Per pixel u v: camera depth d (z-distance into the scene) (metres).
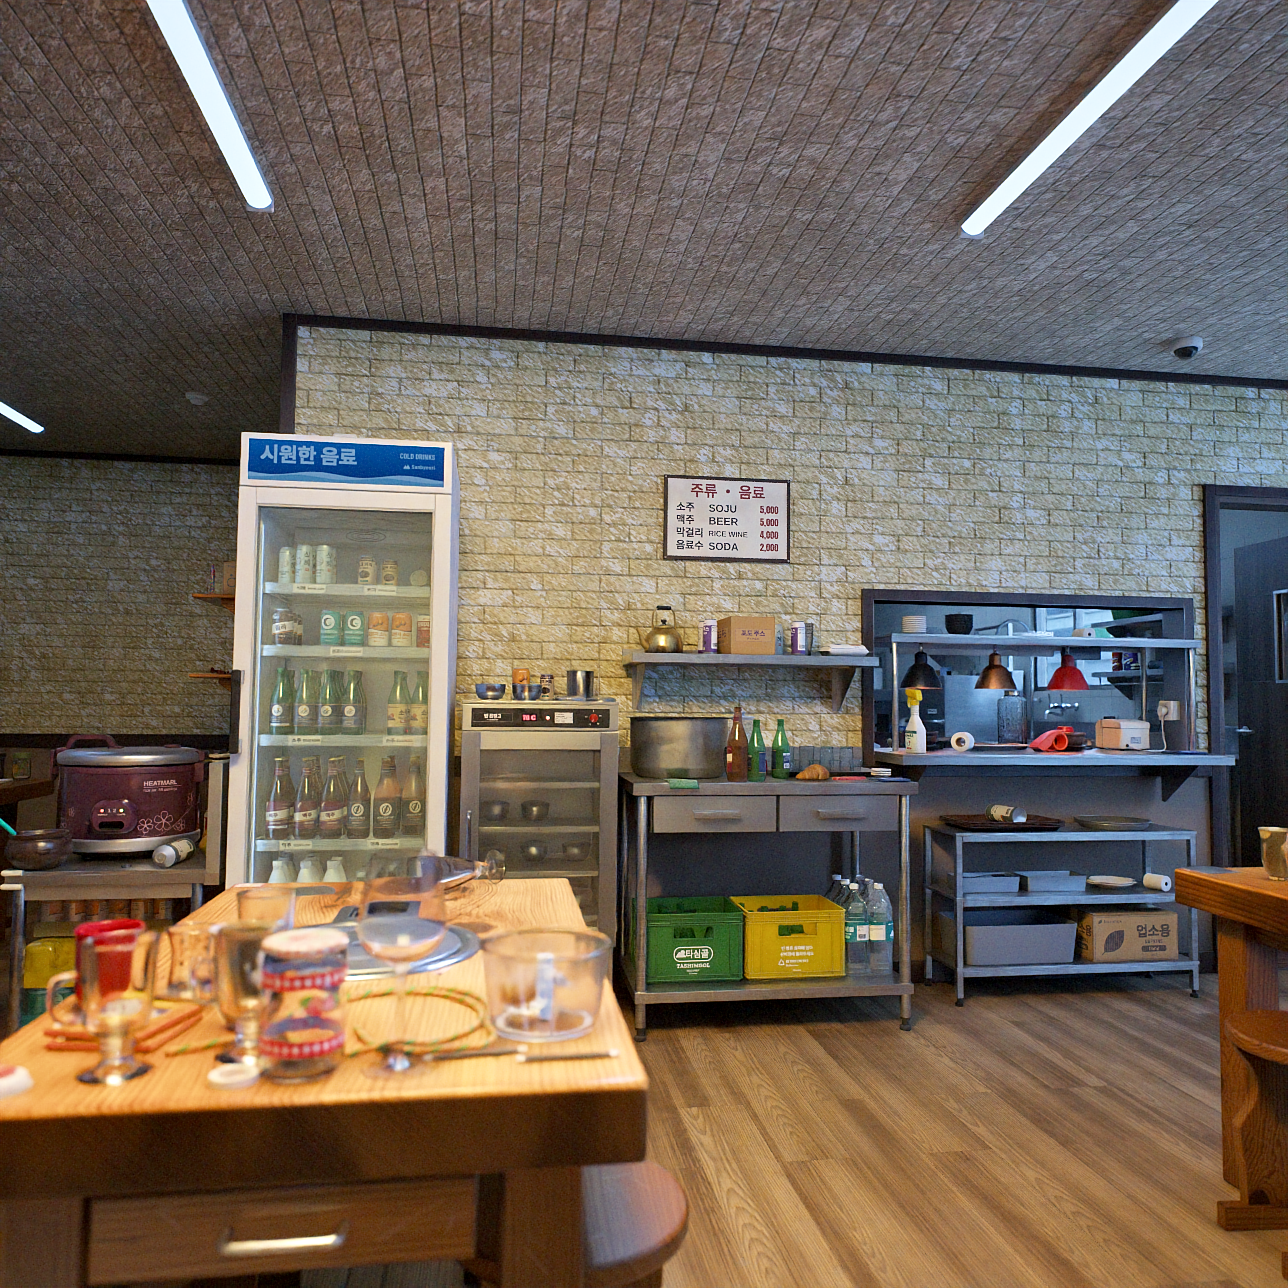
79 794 3.067
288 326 3.716
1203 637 4.249
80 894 2.935
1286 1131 2.116
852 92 2.352
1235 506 4.374
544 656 3.816
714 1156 2.417
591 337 3.892
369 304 3.633
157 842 3.122
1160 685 6.282
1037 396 4.192
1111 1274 1.929
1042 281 3.380
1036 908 4.063
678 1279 1.898
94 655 5.808
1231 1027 2.079
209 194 2.856
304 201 2.890
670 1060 3.069
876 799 3.394
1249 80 2.293
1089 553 4.188
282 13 2.102
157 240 3.144
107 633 5.825
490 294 3.533
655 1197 1.335
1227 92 2.338
